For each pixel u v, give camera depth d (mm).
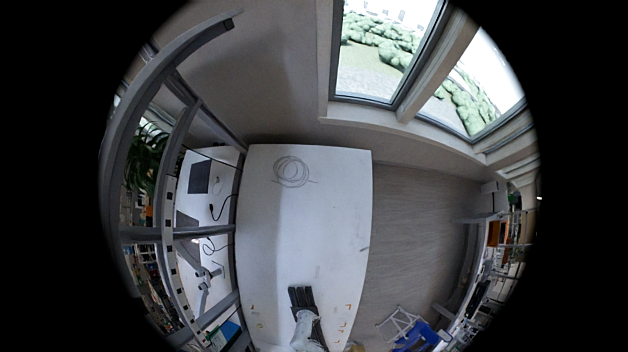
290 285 639
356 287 630
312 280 650
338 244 703
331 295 620
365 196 765
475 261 905
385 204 1556
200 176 802
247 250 689
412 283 1251
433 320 857
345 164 811
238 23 171
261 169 810
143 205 755
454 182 1604
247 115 876
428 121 875
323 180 789
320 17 212
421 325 578
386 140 1112
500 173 784
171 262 175
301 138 1254
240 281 629
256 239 708
